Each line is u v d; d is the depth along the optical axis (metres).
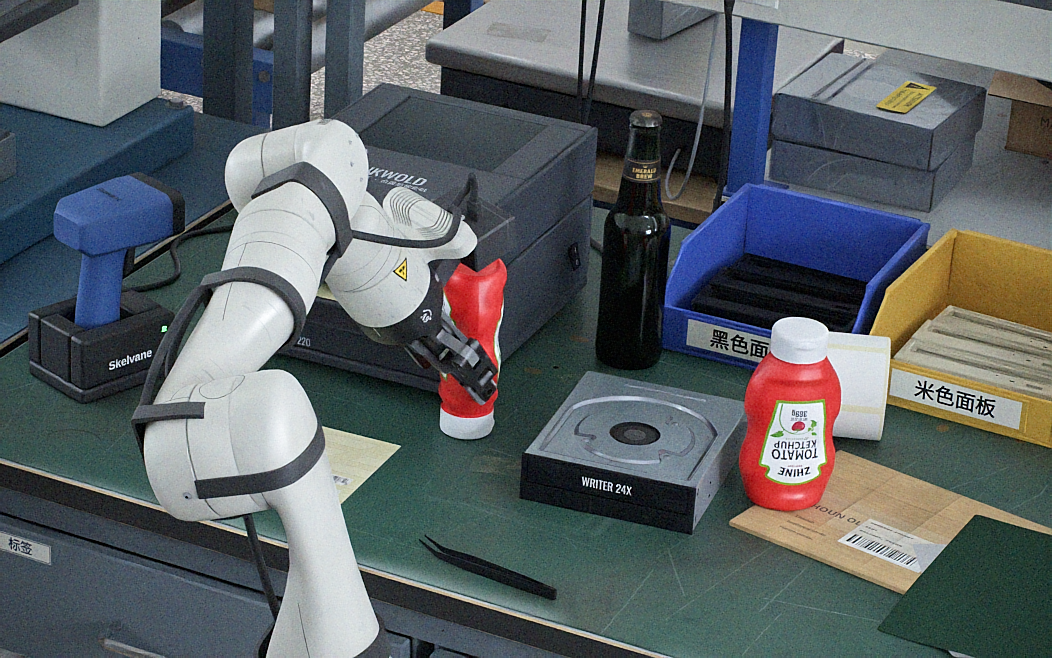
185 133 3.075
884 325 2.685
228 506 2.015
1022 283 2.790
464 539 2.407
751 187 2.875
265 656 2.122
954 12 2.792
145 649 2.512
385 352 2.625
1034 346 2.710
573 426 2.508
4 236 2.816
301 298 2.146
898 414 2.645
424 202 2.419
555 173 2.694
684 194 3.356
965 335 2.733
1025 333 2.762
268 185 2.229
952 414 2.635
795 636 2.300
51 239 2.885
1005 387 2.638
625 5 3.594
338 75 3.059
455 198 2.434
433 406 2.613
